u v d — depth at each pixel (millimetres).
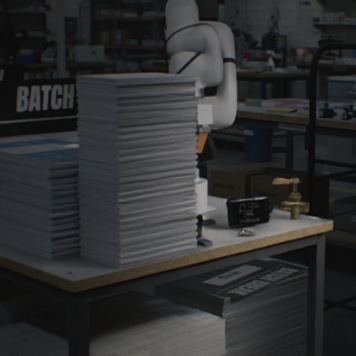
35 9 13338
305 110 5253
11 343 1956
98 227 1746
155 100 1721
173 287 2844
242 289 2780
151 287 4630
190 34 2075
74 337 1665
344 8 11738
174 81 1752
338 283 4742
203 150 2046
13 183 1839
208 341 2097
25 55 10460
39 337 1984
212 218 2164
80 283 1638
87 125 1733
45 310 2178
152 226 1762
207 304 2741
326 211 5392
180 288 2824
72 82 2238
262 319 2831
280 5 12507
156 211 1765
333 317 4189
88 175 1747
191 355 2063
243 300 2756
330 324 4090
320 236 2144
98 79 1692
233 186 5408
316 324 2174
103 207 1728
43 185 1761
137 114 1694
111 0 14840
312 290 2166
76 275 1663
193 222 1833
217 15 13299
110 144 1690
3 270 1824
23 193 1814
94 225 1755
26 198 1809
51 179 1746
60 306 2211
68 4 14248
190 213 1833
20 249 1847
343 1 11738
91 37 14569
